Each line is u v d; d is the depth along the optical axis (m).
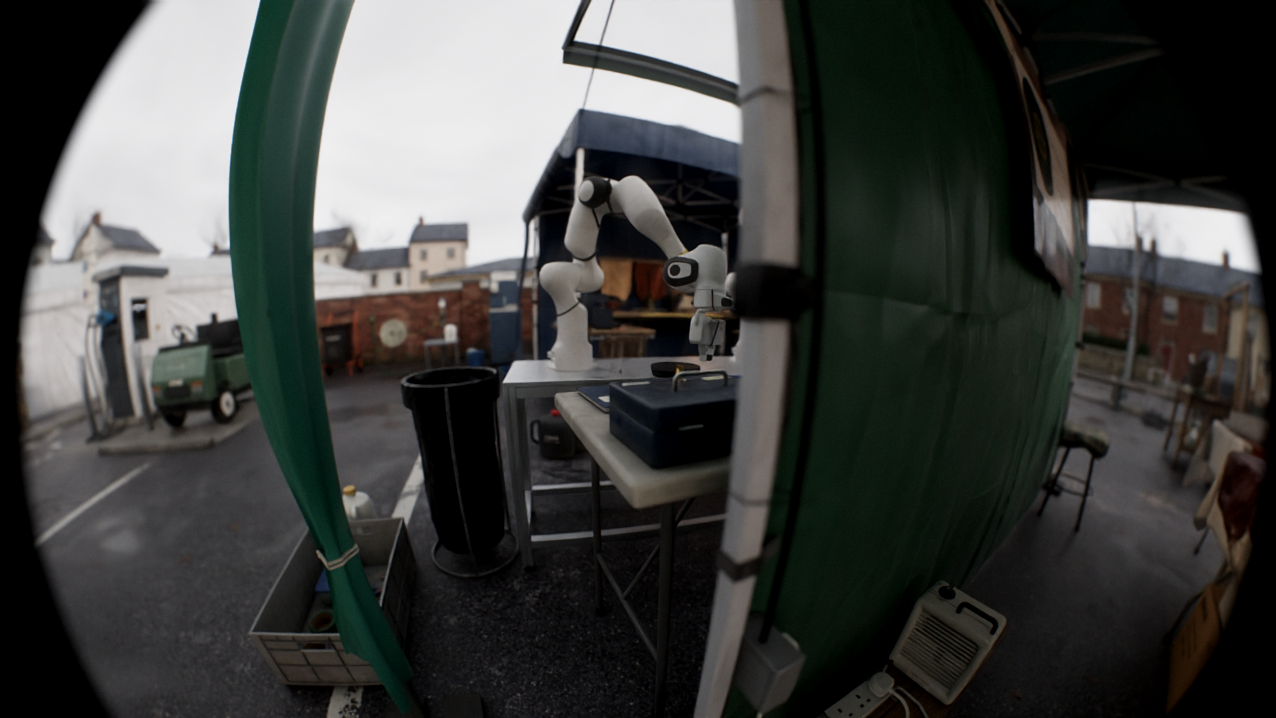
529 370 1.359
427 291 6.042
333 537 0.423
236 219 0.322
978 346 0.603
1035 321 0.794
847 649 0.616
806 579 0.453
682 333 4.944
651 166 3.668
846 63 0.304
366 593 0.471
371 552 1.175
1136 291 3.776
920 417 0.504
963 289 0.518
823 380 0.374
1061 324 1.074
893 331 0.421
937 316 0.480
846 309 0.376
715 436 0.563
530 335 7.024
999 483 0.868
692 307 4.808
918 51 0.351
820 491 0.421
